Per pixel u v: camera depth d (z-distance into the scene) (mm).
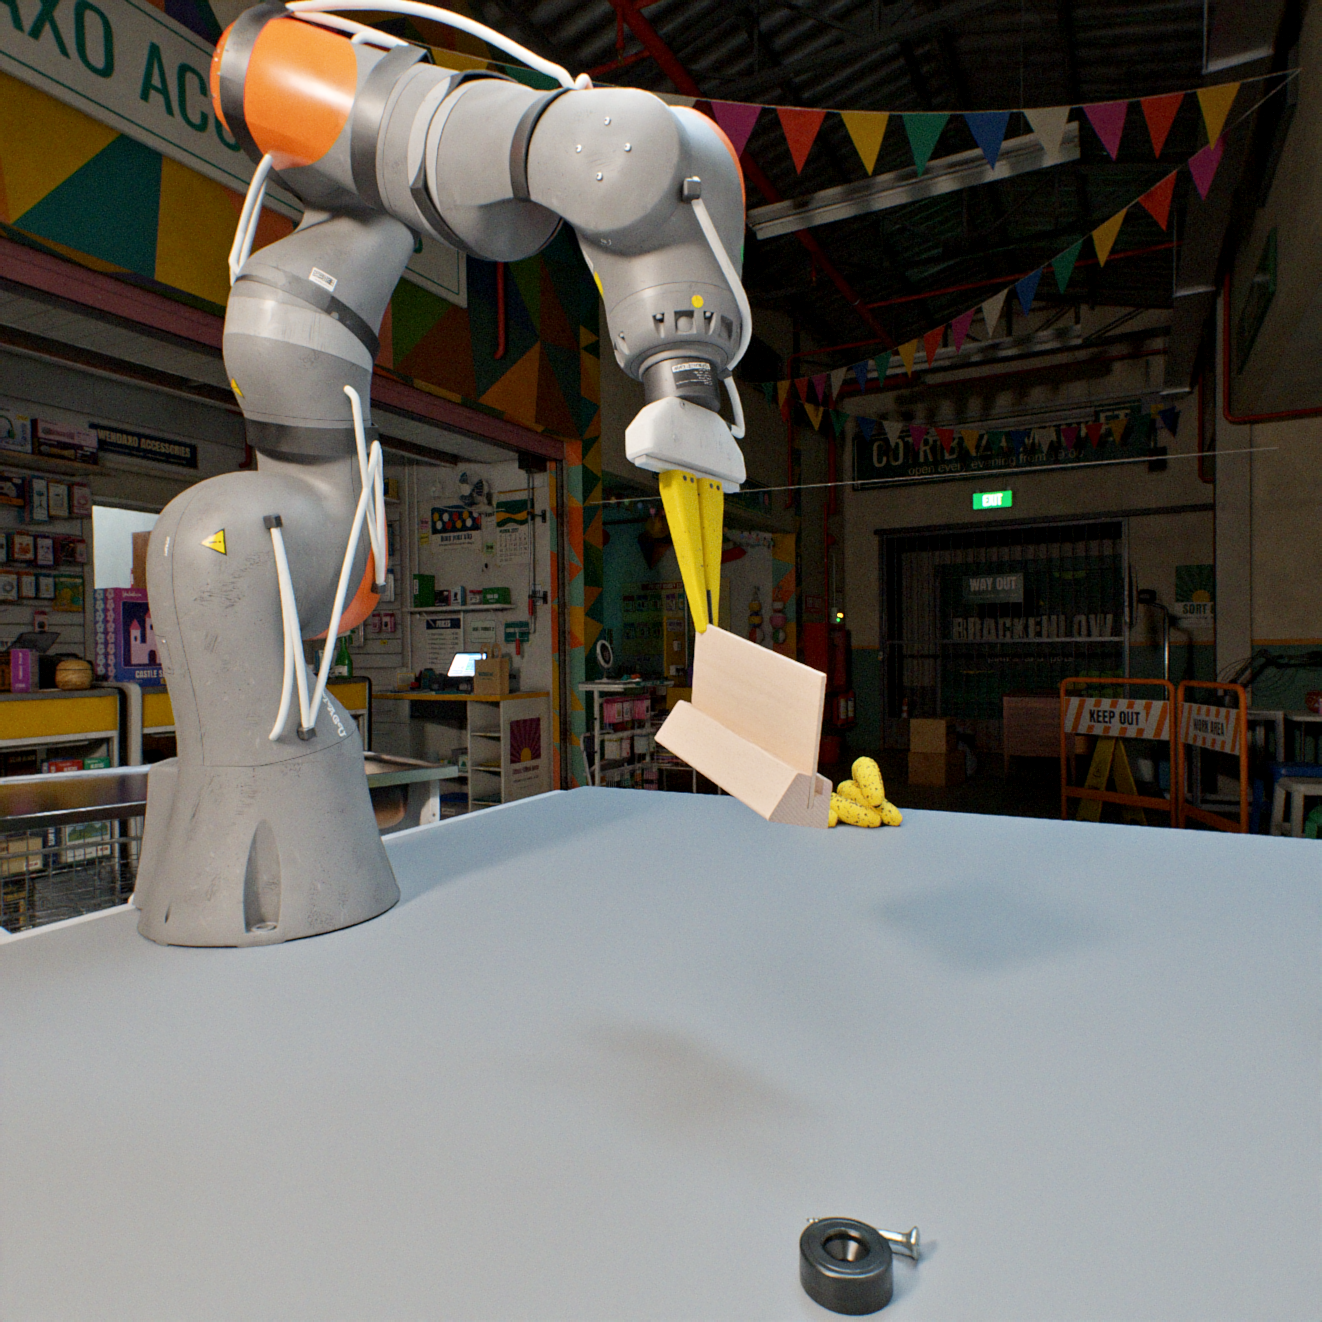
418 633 5902
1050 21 4958
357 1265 380
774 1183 432
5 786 1996
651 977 702
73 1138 485
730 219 651
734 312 660
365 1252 388
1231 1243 390
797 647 8696
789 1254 383
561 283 5095
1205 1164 447
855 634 10083
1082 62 5239
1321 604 6052
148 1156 466
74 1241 401
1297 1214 410
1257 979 690
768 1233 396
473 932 821
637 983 690
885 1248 364
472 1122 491
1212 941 777
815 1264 356
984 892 933
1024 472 9185
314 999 669
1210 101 3479
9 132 2607
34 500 4620
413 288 4040
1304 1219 406
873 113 3246
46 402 4833
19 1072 564
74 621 4943
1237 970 709
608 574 9659
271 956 766
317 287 822
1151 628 8706
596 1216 409
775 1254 383
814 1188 428
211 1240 399
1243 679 6211
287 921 804
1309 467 6073
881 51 5369
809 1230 376
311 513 855
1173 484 8603
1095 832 1226
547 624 5409
